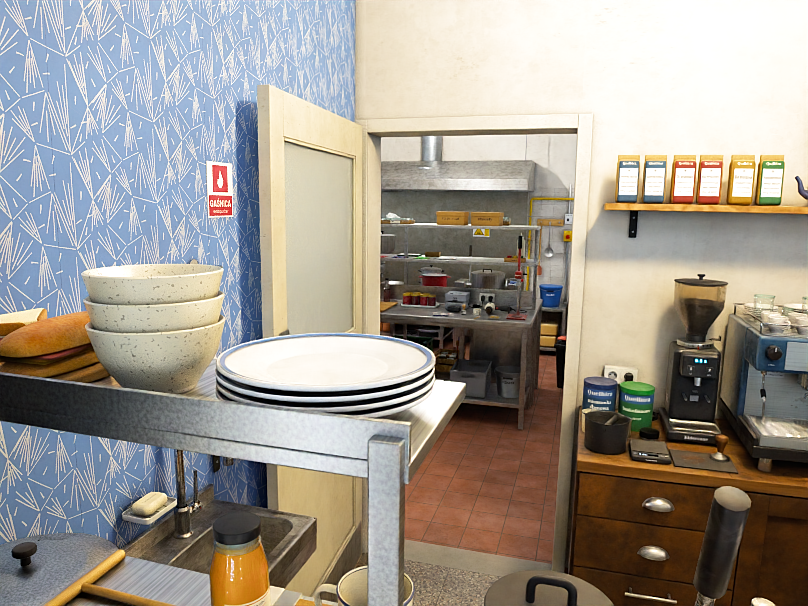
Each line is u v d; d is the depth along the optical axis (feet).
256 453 1.498
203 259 5.646
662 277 8.166
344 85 8.601
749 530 6.403
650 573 6.783
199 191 5.523
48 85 3.884
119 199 4.568
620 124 8.029
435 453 14.300
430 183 23.097
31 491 3.938
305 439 1.451
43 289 3.953
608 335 8.487
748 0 7.376
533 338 17.402
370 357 1.938
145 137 4.796
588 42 7.988
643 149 7.994
